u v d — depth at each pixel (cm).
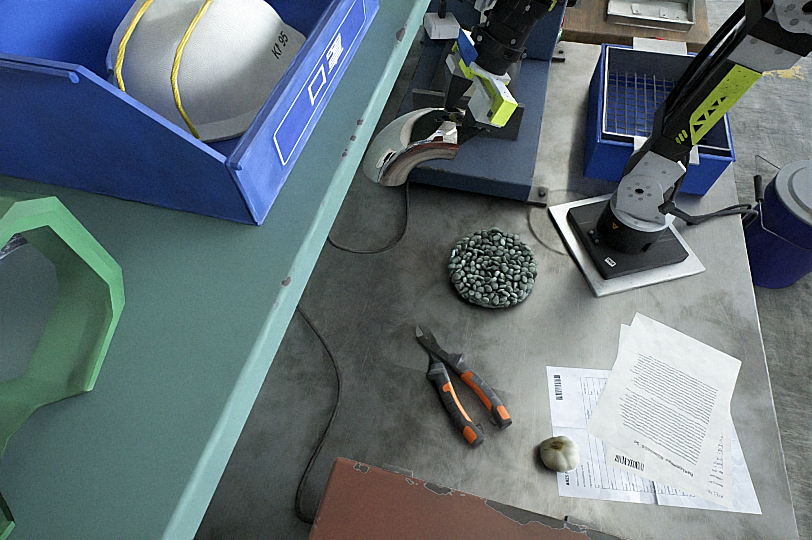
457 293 71.6
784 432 138.5
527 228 78.2
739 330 67.0
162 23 22.4
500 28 54.9
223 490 57.1
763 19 42.8
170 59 22.5
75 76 15.7
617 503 55.2
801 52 43.4
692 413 60.6
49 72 15.7
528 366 64.8
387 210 81.3
